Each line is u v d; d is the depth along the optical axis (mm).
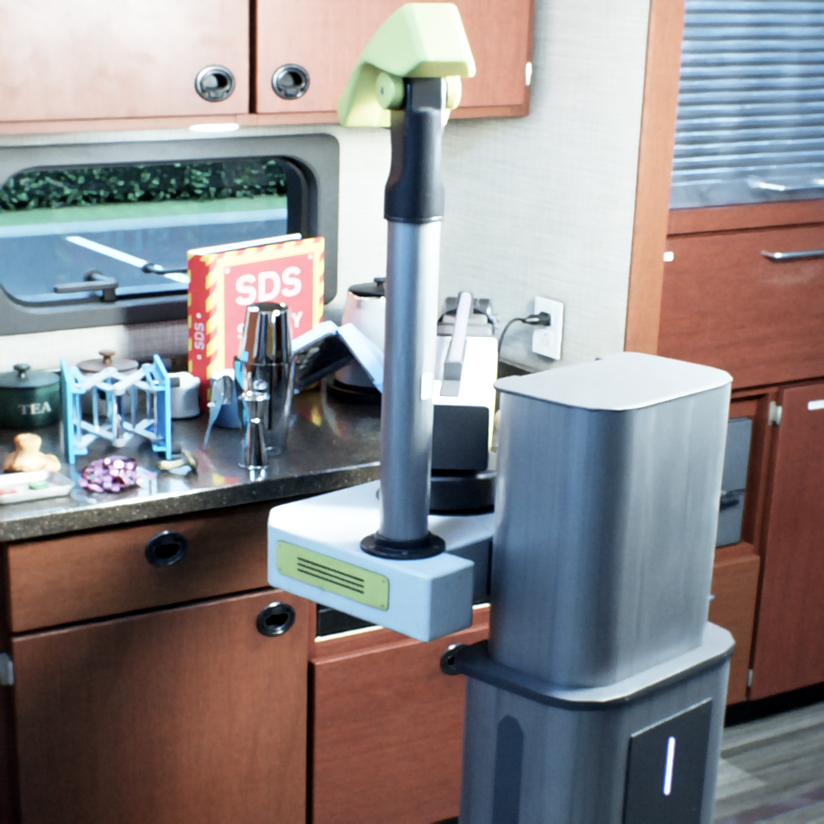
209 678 2613
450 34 1671
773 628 3442
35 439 2514
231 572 2576
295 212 3164
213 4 2545
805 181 3151
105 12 2464
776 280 3154
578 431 1766
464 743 1962
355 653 2751
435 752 2897
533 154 2931
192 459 2543
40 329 2909
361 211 3174
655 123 2696
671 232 2989
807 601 3470
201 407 2883
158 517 2493
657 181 2733
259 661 2652
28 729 2477
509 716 1887
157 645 2547
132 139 2901
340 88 2696
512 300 3049
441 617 1844
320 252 2977
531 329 3016
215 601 2580
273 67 2626
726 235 3059
